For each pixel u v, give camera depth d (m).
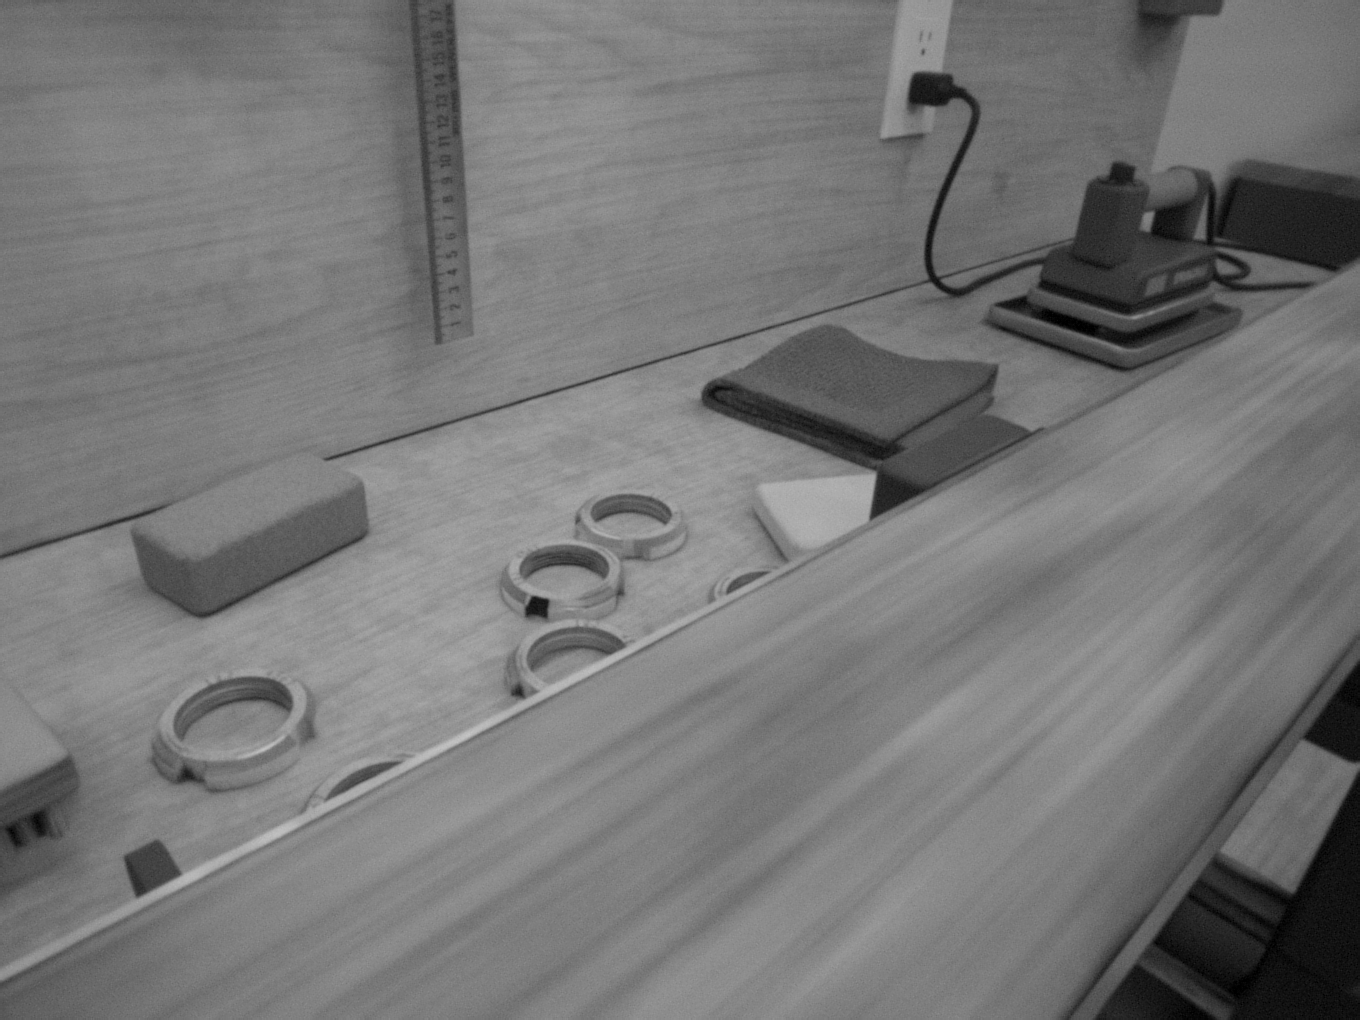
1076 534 0.238
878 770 0.166
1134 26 1.058
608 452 0.614
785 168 0.764
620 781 0.161
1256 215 1.448
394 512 0.539
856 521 0.516
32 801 0.319
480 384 0.644
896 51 0.795
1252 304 0.958
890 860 0.150
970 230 0.987
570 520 0.540
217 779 0.357
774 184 0.763
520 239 0.621
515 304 0.638
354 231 0.544
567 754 0.166
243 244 0.505
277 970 0.129
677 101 0.665
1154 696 0.186
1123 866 0.150
